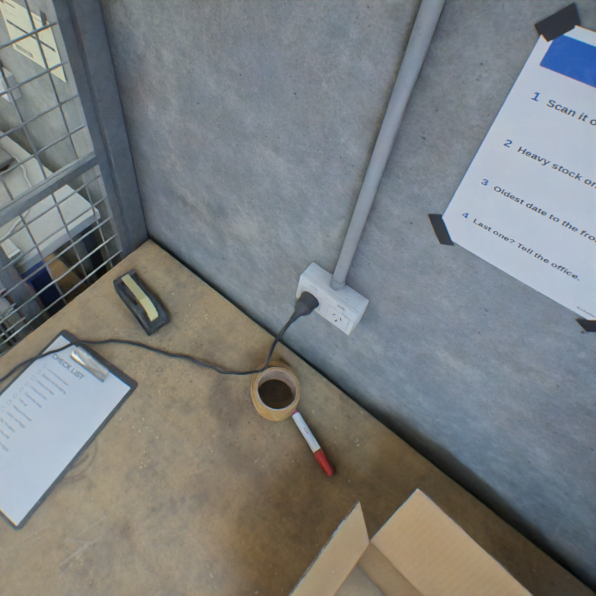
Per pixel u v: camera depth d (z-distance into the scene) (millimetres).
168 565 851
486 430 816
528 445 763
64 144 1388
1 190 1396
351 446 984
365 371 978
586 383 611
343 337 957
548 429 710
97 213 1364
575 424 666
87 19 832
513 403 728
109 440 978
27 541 867
